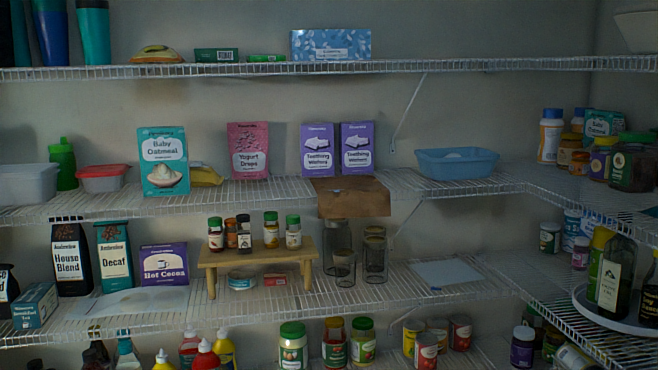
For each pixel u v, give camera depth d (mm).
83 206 1499
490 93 1646
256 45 1482
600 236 1282
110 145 1473
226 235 1482
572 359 1323
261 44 1484
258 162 1499
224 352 1601
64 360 1596
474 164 1430
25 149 1433
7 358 1562
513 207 1758
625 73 1543
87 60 1328
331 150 1517
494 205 1743
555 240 1705
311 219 1636
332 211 1304
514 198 1750
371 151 1544
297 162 1584
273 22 1476
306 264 1463
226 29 1457
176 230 1565
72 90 1420
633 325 1212
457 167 1425
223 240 1469
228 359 1612
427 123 1631
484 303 1827
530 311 1751
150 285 1516
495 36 1605
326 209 1302
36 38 1373
